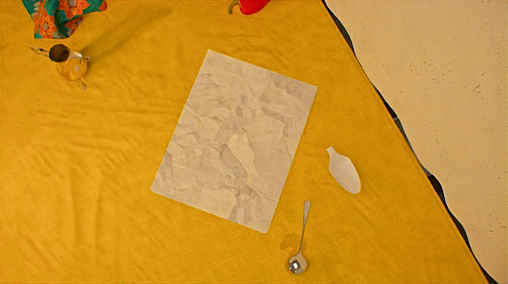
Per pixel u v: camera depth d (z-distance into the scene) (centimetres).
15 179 88.0
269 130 91.3
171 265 85.0
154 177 88.8
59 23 95.2
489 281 157.9
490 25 54.4
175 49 95.0
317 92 93.5
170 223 86.8
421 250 86.6
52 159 89.1
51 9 89.4
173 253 85.6
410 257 86.3
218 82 93.4
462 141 71.9
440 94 73.1
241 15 97.1
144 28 95.9
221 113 91.9
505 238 74.1
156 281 84.3
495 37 54.8
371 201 88.6
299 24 96.9
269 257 85.8
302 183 89.1
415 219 88.0
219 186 88.5
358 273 85.4
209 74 93.7
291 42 95.9
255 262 85.5
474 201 77.8
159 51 94.8
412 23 69.2
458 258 86.4
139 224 86.6
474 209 79.1
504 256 75.9
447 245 86.9
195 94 92.7
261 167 89.6
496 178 69.5
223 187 88.5
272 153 90.3
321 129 91.7
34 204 87.0
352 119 92.3
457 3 57.7
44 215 86.6
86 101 92.0
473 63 61.4
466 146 71.6
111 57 94.3
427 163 87.9
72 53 83.9
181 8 97.2
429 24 65.5
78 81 91.0
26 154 89.2
